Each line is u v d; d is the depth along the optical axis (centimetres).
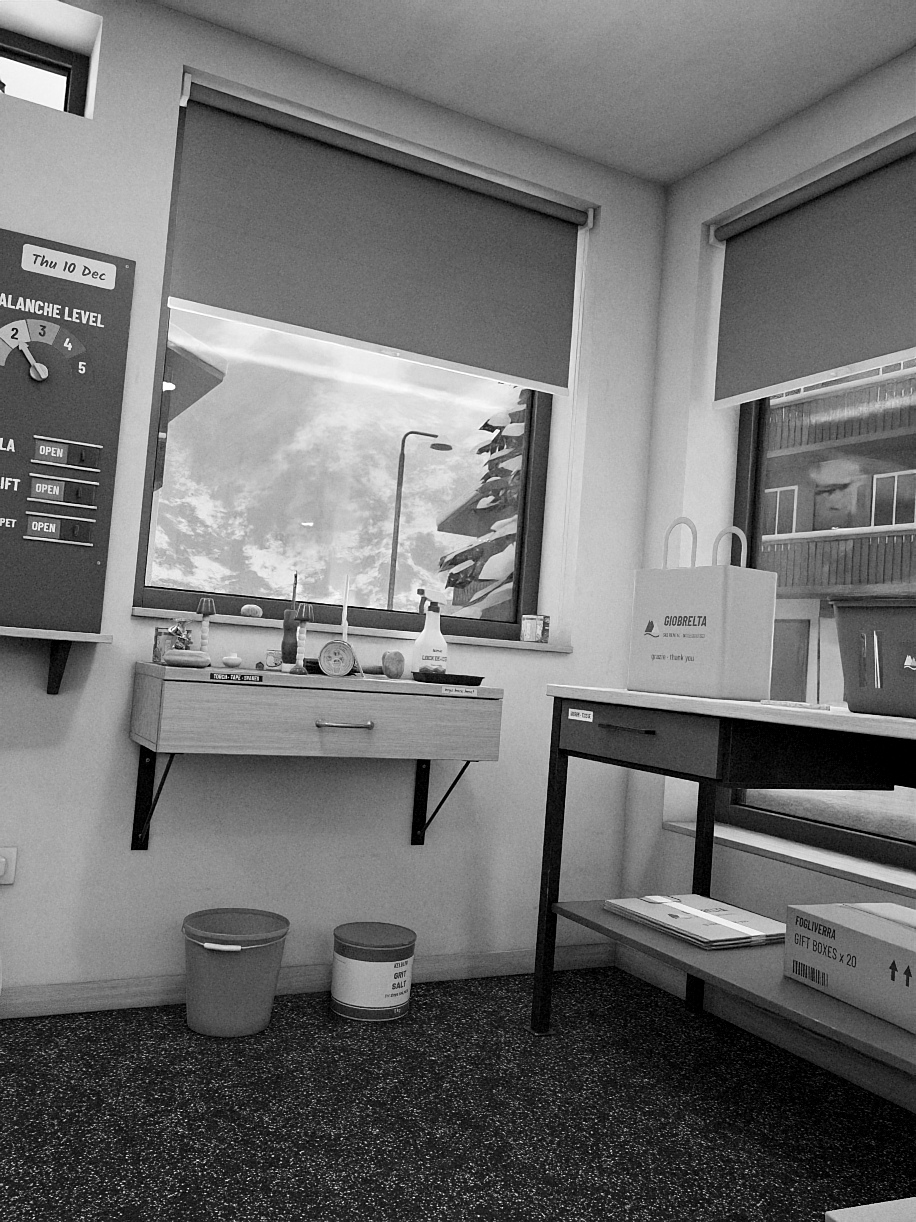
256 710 232.7
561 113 293.3
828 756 218.4
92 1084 205.9
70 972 244.4
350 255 288.0
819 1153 200.0
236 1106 201.0
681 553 310.6
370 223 291.1
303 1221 162.4
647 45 258.6
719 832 292.5
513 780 302.7
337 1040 239.2
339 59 275.0
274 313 277.2
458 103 292.2
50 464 242.1
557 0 243.9
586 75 273.7
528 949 303.1
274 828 268.4
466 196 306.3
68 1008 242.7
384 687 247.6
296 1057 227.4
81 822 246.0
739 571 231.7
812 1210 177.9
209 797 260.5
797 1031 252.6
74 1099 198.7
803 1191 184.4
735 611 231.0
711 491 316.5
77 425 245.6
